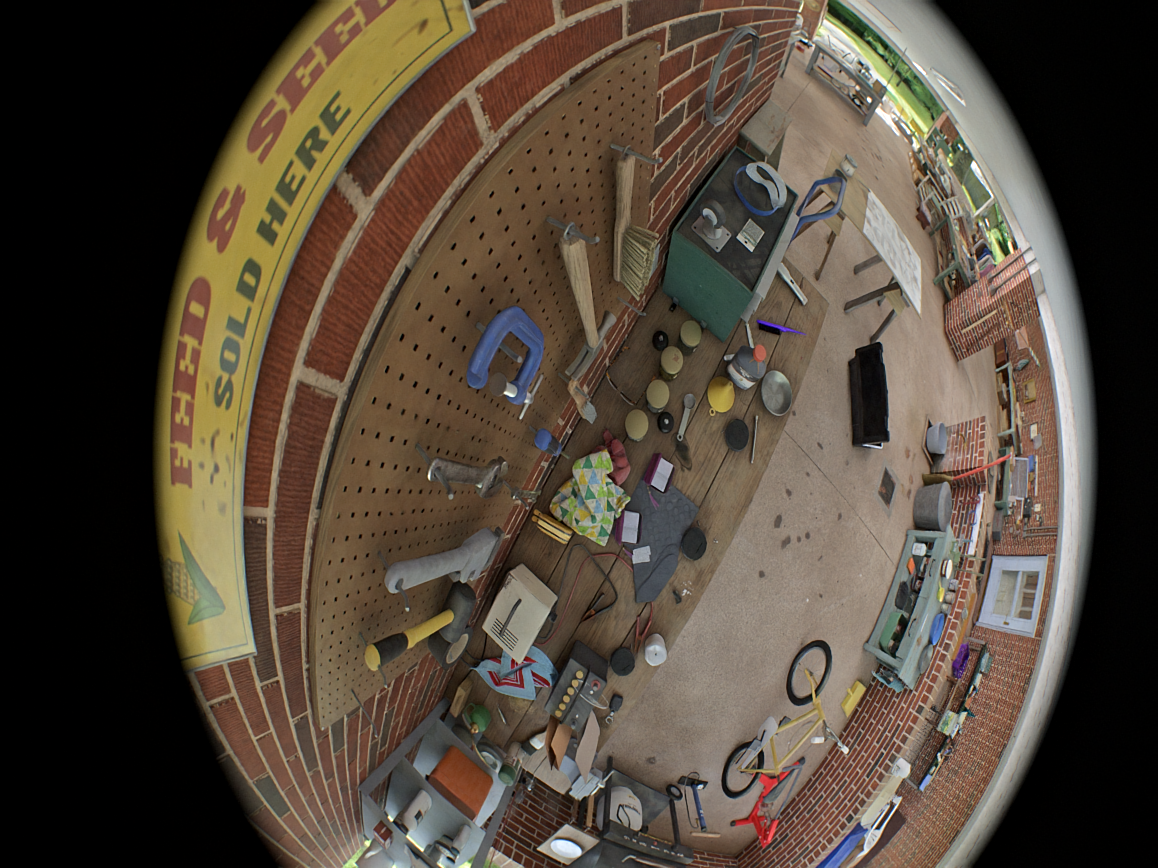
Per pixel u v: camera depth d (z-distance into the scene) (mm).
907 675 1300
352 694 301
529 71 177
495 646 1098
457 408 414
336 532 219
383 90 63
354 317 176
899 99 3015
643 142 406
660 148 516
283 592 143
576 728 930
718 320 1066
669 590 1112
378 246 166
